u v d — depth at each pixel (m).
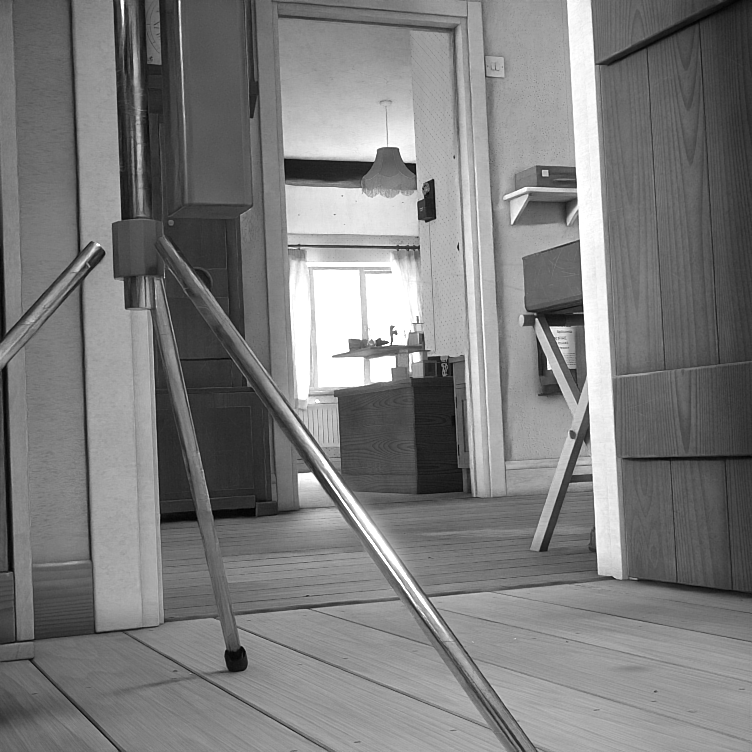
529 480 5.403
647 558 2.093
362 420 6.589
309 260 11.995
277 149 5.092
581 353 5.551
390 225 12.209
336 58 8.282
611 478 2.203
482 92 5.436
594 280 2.259
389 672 1.413
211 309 1.019
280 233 5.075
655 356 2.061
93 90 1.867
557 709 1.183
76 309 1.853
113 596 1.834
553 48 5.590
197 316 4.711
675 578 2.028
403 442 6.120
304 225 11.913
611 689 1.266
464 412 5.870
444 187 6.888
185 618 1.931
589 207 2.268
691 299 1.977
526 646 1.547
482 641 1.600
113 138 1.873
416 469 5.991
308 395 11.997
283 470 5.022
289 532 3.771
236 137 1.093
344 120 9.883
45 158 1.849
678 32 1.990
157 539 1.900
